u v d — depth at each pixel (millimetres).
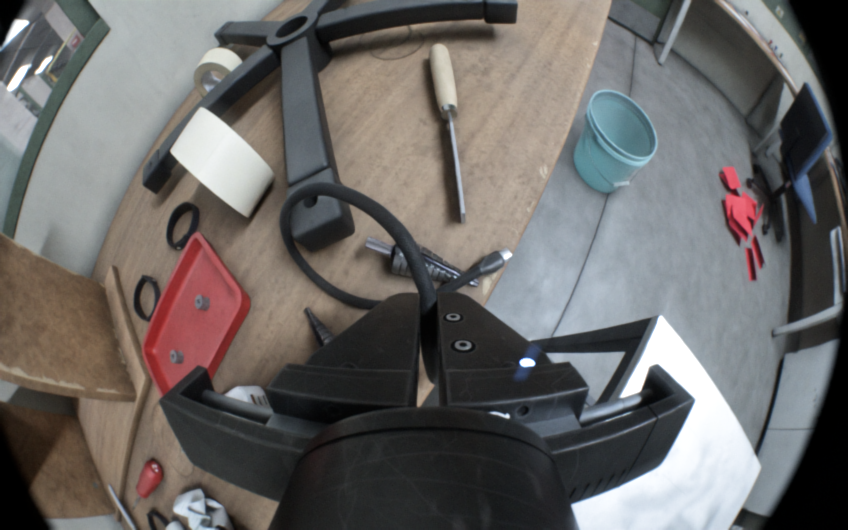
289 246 216
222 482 197
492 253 221
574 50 298
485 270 216
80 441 192
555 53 299
